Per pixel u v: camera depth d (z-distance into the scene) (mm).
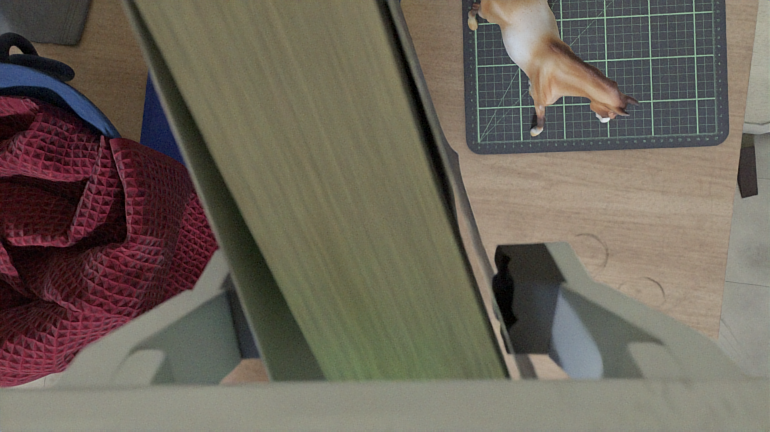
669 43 564
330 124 64
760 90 1073
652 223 565
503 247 101
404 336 79
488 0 467
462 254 72
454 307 77
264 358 83
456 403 55
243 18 59
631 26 566
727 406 53
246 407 55
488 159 574
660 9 565
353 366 82
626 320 78
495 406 54
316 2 58
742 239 1395
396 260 73
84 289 419
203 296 88
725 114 560
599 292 85
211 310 88
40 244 447
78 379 70
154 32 60
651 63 565
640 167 566
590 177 569
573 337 89
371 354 81
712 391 56
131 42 594
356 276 75
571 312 88
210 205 72
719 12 562
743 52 563
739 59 563
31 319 436
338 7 58
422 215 70
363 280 75
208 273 95
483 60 573
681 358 70
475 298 76
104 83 595
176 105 67
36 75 437
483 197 574
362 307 77
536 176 571
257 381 582
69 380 70
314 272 75
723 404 54
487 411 53
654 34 565
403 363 82
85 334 433
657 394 55
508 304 99
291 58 61
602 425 51
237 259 78
